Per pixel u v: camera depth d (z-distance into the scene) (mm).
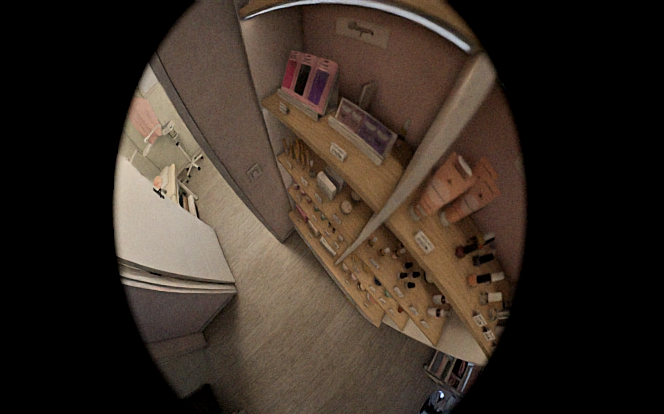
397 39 211
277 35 330
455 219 225
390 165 327
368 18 220
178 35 138
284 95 439
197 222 1290
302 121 390
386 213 257
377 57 279
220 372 955
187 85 245
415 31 169
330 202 621
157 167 1597
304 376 1056
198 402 570
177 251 743
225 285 1234
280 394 949
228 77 339
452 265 223
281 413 846
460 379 573
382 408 851
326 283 1468
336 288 1447
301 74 375
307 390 988
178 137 1760
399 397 882
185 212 1117
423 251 240
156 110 1143
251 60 332
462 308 182
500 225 187
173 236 768
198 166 2173
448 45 135
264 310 1325
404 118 329
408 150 356
